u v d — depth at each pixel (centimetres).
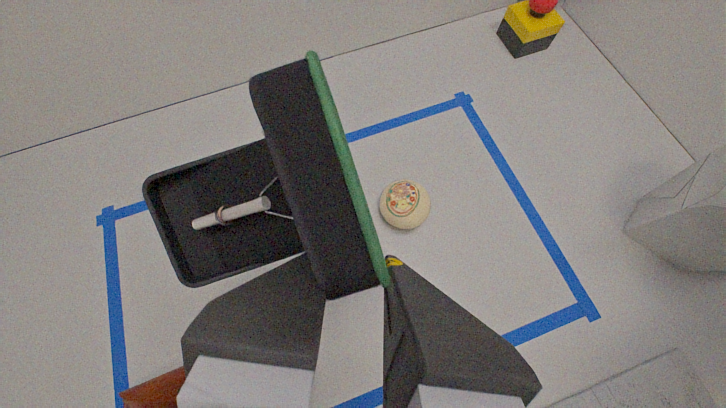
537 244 41.3
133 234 42.8
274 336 6.0
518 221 42.4
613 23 49.6
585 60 52.4
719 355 36.1
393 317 9.2
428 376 6.0
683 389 34.2
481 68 52.1
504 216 42.7
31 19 33.9
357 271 8.0
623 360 36.1
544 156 46.0
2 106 41.1
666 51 44.1
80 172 46.4
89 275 40.8
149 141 48.1
